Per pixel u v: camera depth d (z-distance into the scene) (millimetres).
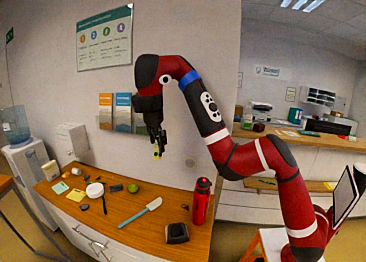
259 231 715
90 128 854
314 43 2011
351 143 749
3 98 1201
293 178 321
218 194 776
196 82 454
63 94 827
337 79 2228
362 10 797
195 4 485
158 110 476
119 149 844
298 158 940
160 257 453
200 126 459
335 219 319
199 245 496
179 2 495
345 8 939
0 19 789
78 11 596
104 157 909
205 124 445
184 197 762
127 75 667
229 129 638
